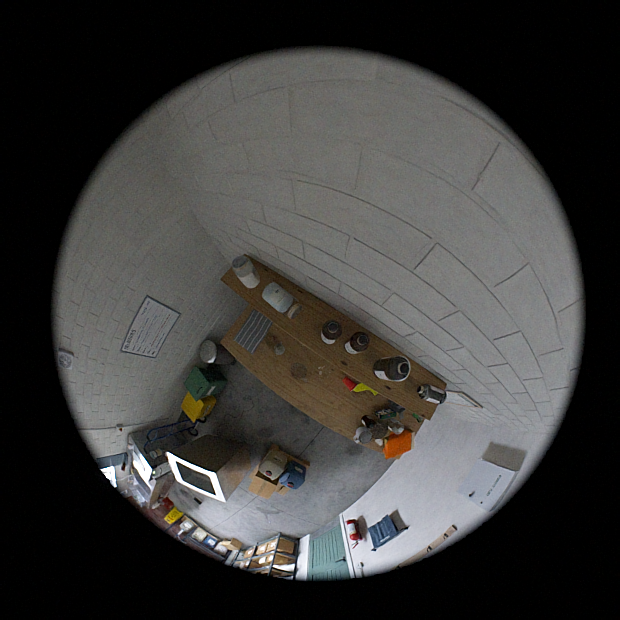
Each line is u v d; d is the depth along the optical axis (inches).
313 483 54.43
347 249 14.41
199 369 58.33
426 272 10.32
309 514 43.05
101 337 14.42
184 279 40.43
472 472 15.02
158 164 11.43
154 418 41.22
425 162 4.27
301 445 64.07
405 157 4.70
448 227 6.39
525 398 6.86
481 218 4.32
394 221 8.74
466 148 2.05
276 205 14.16
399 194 6.88
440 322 13.42
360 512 36.86
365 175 7.02
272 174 10.38
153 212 18.98
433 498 19.58
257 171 10.59
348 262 16.04
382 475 54.92
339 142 5.61
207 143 7.72
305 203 11.84
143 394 34.02
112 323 18.23
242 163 9.95
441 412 51.81
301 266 22.87
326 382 45.03
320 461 60.47
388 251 11.32
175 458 26.86
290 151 7.43
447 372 20.19
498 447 14.40
